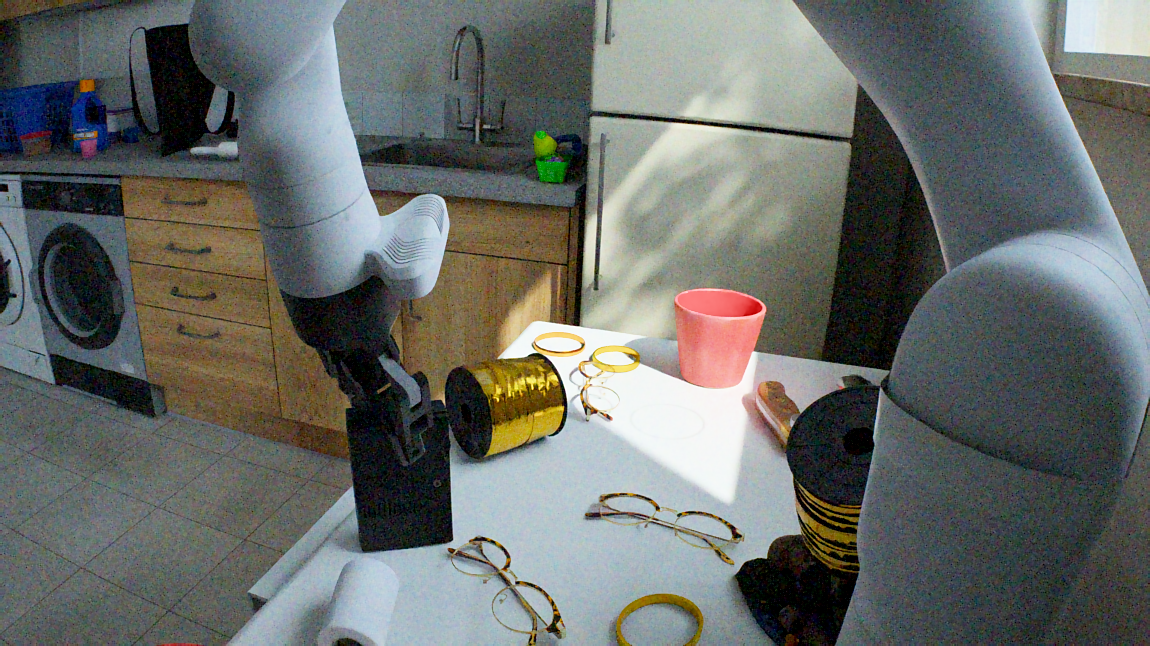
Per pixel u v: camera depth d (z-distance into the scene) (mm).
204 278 2126
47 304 2357
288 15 338
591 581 580
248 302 2103
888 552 257
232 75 346
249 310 2111
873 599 269
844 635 295
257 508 2012
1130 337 188
